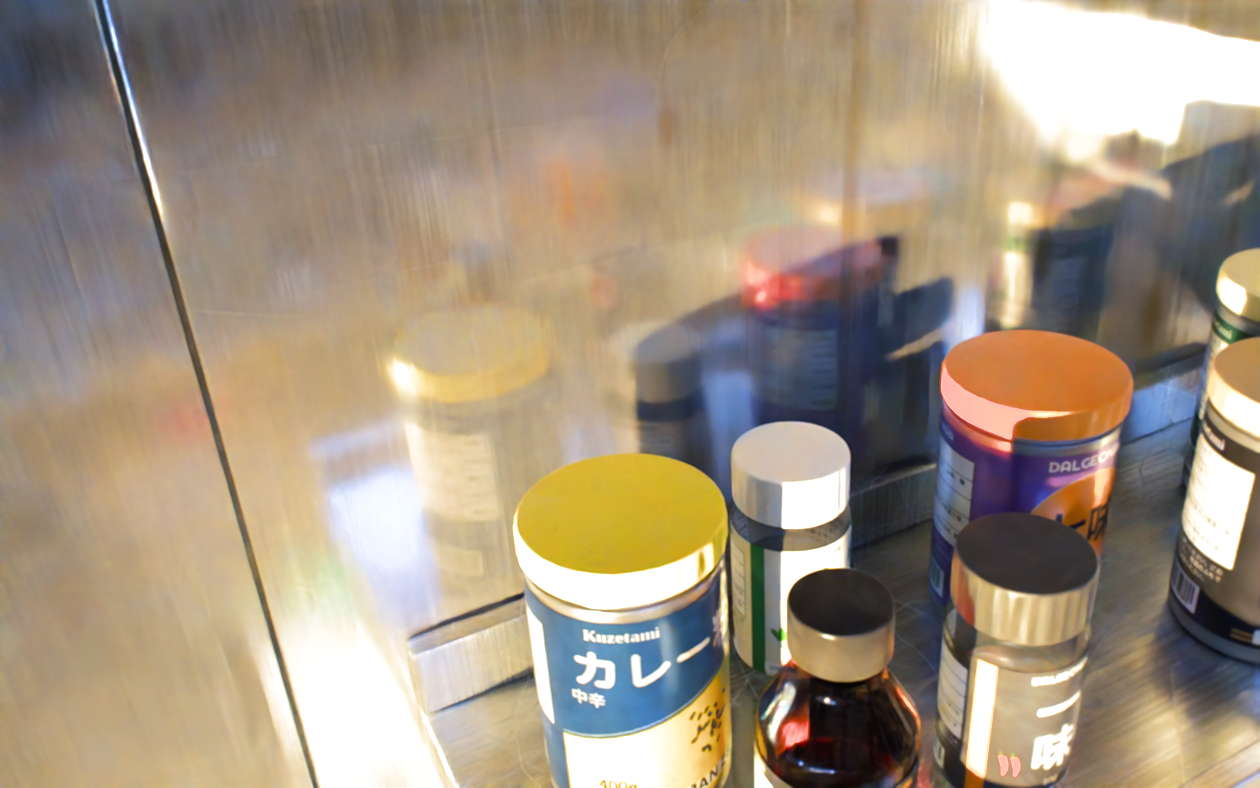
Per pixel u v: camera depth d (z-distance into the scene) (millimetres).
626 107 390
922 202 472
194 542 380
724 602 369
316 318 369
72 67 307
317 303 367
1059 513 423
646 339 434
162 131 325
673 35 388
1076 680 359
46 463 347
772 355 467
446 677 439
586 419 436
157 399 355
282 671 421
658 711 361
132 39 311
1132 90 503
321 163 349
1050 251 521
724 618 372
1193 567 449
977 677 360
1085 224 524
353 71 343
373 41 342
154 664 392
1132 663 448
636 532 351
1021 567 350
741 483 411
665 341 438
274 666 415
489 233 385
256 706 418
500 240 388
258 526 389
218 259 347
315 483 393
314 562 405
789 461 410
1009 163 486
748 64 406
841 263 465
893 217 468
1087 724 421
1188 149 537
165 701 400
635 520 357
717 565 359
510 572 449
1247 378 416
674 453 464
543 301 406
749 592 429
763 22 402
